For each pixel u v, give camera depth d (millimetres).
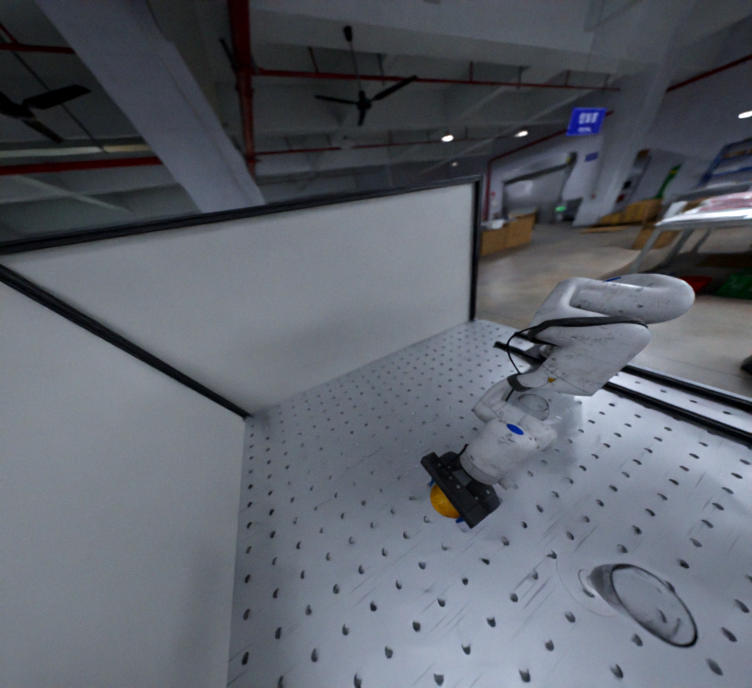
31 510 246
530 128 8230
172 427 483
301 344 734
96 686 215
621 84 6148
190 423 537
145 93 1817
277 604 358
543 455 486
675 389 570
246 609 359
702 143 5686
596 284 350
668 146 6109
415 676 279
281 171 6675
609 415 541
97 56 1638
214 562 384
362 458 560
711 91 5228
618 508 385
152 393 493
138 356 516
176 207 7987
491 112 5969
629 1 2874
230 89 3703
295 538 434
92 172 5107
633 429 500
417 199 647
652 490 398
